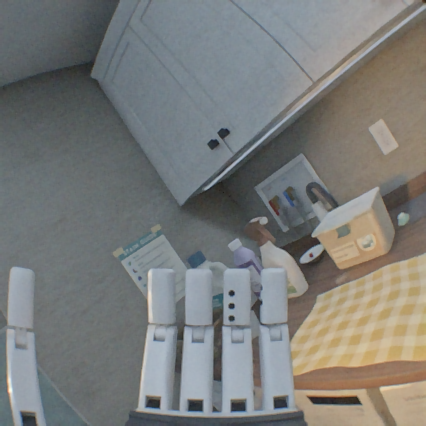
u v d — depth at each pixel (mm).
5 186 792
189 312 134
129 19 844
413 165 735
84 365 729
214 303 1000
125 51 954
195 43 744
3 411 878
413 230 563
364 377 307
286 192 1099
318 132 945
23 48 801
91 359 752
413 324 317
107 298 873
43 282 767
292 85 621
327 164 979
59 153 967
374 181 871
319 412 448
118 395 740
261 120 731
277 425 79
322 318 560
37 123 949
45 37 845
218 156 893
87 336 779
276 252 780
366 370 317
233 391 108
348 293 573
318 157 992
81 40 1031
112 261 937
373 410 338
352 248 650
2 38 654
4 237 736
